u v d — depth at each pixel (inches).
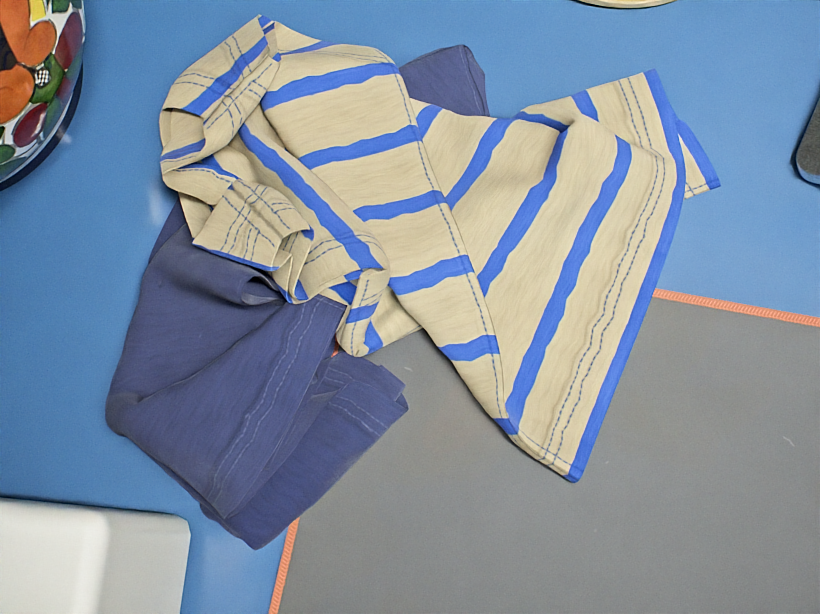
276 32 22.52
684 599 18.88
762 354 19.91
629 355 20.12
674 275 20.55
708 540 19.11
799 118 21.17
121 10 23.19
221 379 19.61
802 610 18.66
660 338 20.15
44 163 22.37
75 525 15.81
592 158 19.92
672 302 20.32
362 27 22.56
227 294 19.51
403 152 20.97
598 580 19.09
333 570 19.54
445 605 19.21
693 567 19.01
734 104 21.37
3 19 18.08
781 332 19.98
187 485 19.91
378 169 20.82
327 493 19.93
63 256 21.77
